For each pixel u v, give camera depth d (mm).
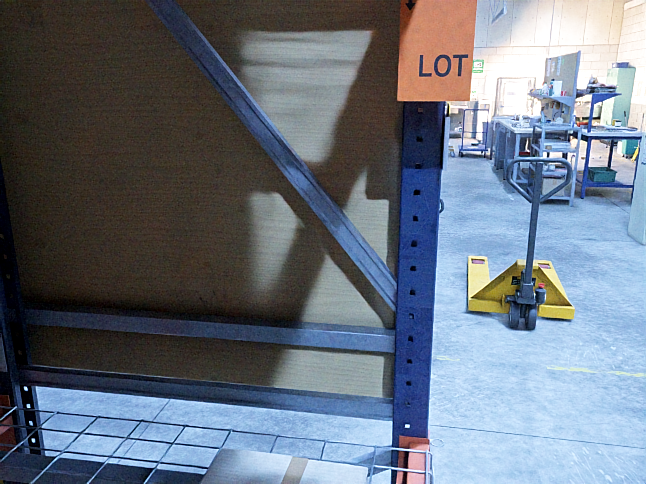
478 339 3636
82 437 2651
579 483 2347
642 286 4573
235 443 2599
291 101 1216
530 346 3541
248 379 1418
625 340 3627
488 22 15514
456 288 4529
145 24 1229
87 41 1263
